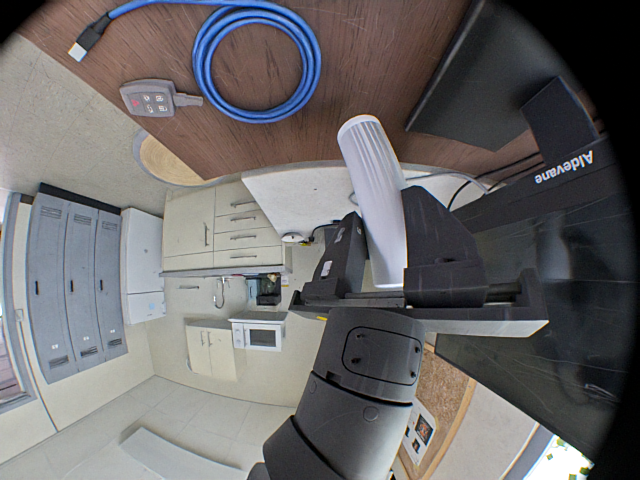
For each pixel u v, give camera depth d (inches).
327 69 3.23
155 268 71.02
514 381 2.30
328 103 4.77
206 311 73.55
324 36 2.05
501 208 3.06
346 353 2.42
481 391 8.36
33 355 24.37
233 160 8.78
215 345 59.43
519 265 2.65
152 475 26.34
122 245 55.70
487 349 3.87
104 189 38.74
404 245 3.71
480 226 4.27
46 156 15.20
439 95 2.67
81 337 37.49
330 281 4.07
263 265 43.24
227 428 52.73
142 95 3.05
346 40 2.05
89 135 17.75
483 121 2.61
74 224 34.91
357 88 3.81
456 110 2.89
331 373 2.58
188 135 6.15
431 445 12.03
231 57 2.77
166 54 2.11
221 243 45.58
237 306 70.06
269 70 3.39
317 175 10.68
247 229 44.18
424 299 2.28
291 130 6.55
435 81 2.26
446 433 10.58
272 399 68.70
